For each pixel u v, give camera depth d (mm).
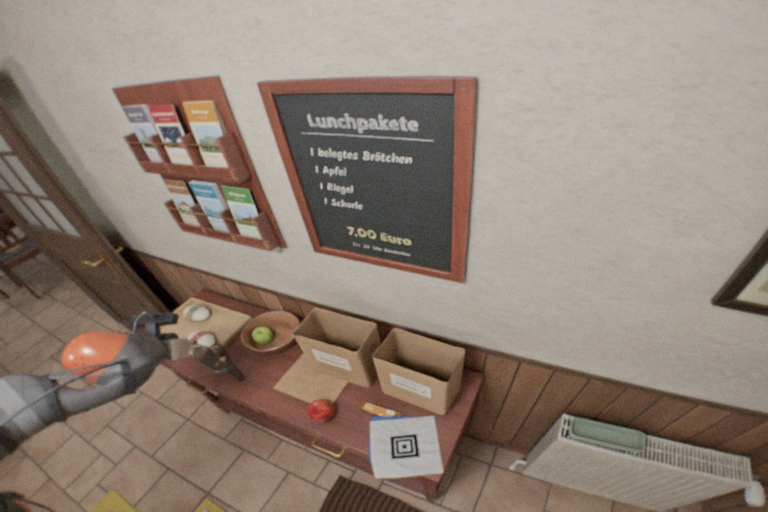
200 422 1808
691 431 929
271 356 1233
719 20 333
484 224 708
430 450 923
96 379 624
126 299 1832
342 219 851
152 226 1351
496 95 517
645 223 566
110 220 1503
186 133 843
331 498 1456
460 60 498
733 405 786
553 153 548
